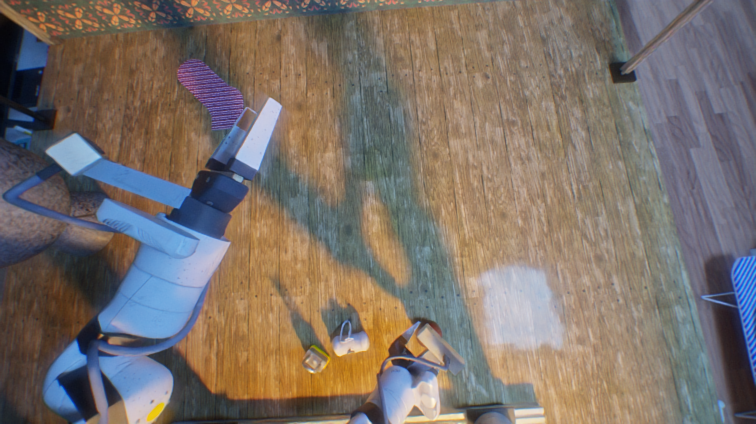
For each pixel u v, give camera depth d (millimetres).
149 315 283
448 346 545
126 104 894
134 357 300
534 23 910
